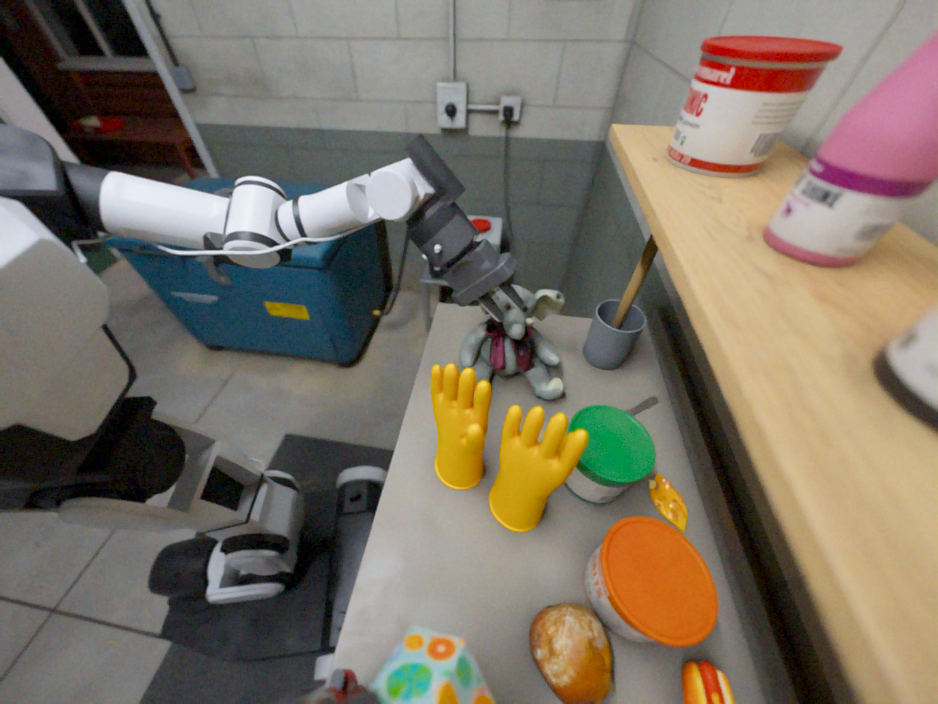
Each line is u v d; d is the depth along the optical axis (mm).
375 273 1997
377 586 515
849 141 256
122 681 1085
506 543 553
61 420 405
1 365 342
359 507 1232
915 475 176
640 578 419
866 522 162
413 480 623
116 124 3534
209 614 1062
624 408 722
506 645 469
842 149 261
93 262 2531
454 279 553
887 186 250
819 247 291
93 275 447
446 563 535
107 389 466
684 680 425
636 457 523
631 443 538
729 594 505
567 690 409
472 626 483
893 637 134
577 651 418
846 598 144
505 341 728
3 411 342
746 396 213
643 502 594
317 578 1123
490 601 502
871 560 151
